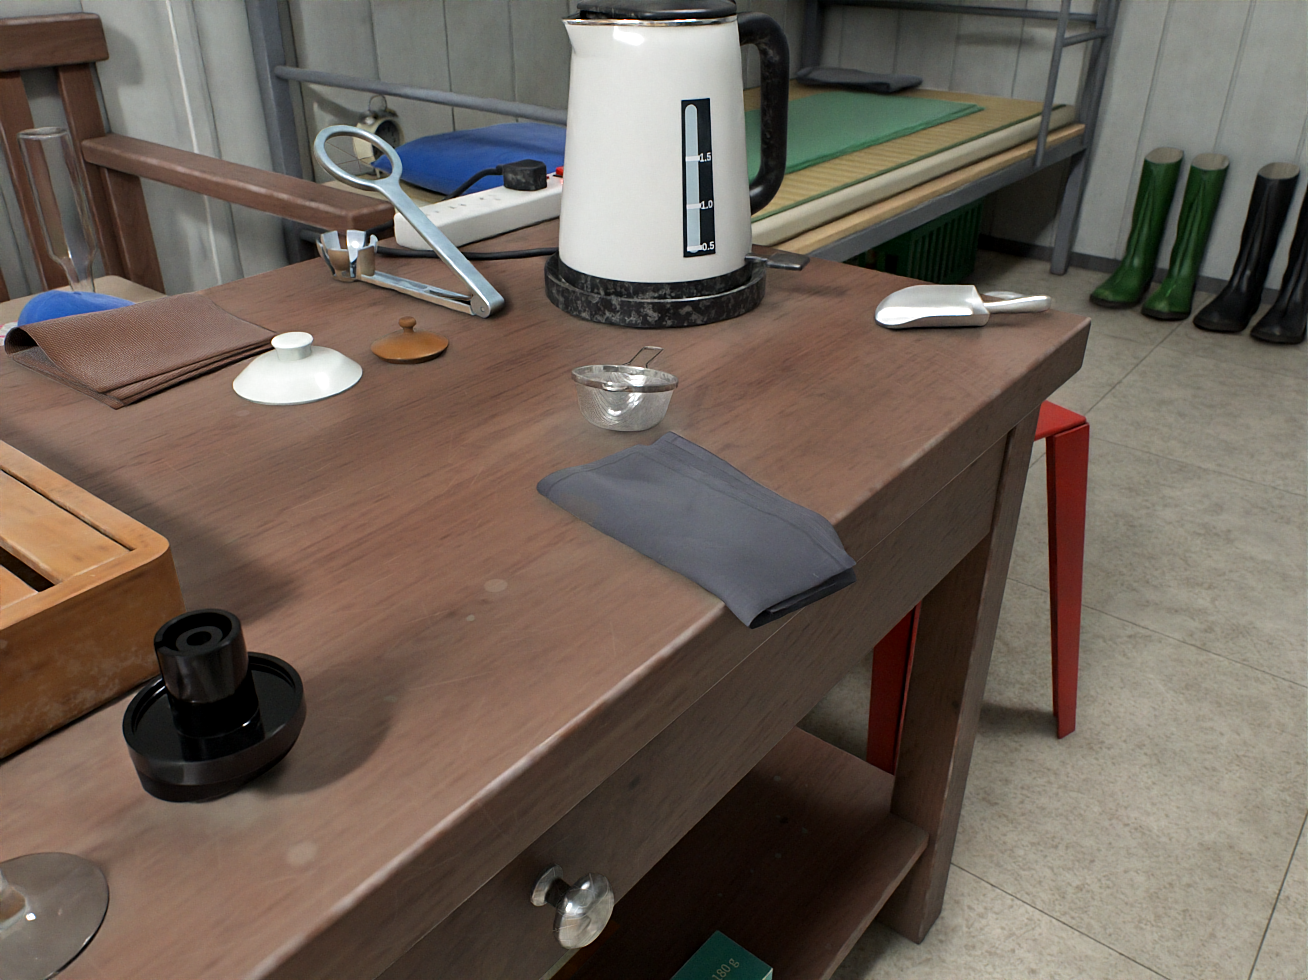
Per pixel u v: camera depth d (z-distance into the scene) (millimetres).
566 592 505
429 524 559
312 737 418
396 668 455
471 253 954
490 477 604
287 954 335
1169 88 2830
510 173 1051
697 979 826
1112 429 2208
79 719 427
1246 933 1140
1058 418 1208
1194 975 1095
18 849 369
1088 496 1963
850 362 753
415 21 2197
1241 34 2684
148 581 430
